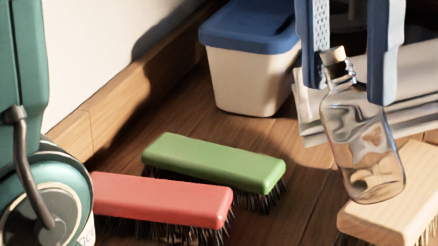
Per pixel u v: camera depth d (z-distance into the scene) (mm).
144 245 669
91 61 788
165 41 942
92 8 772
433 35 1111
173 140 765
